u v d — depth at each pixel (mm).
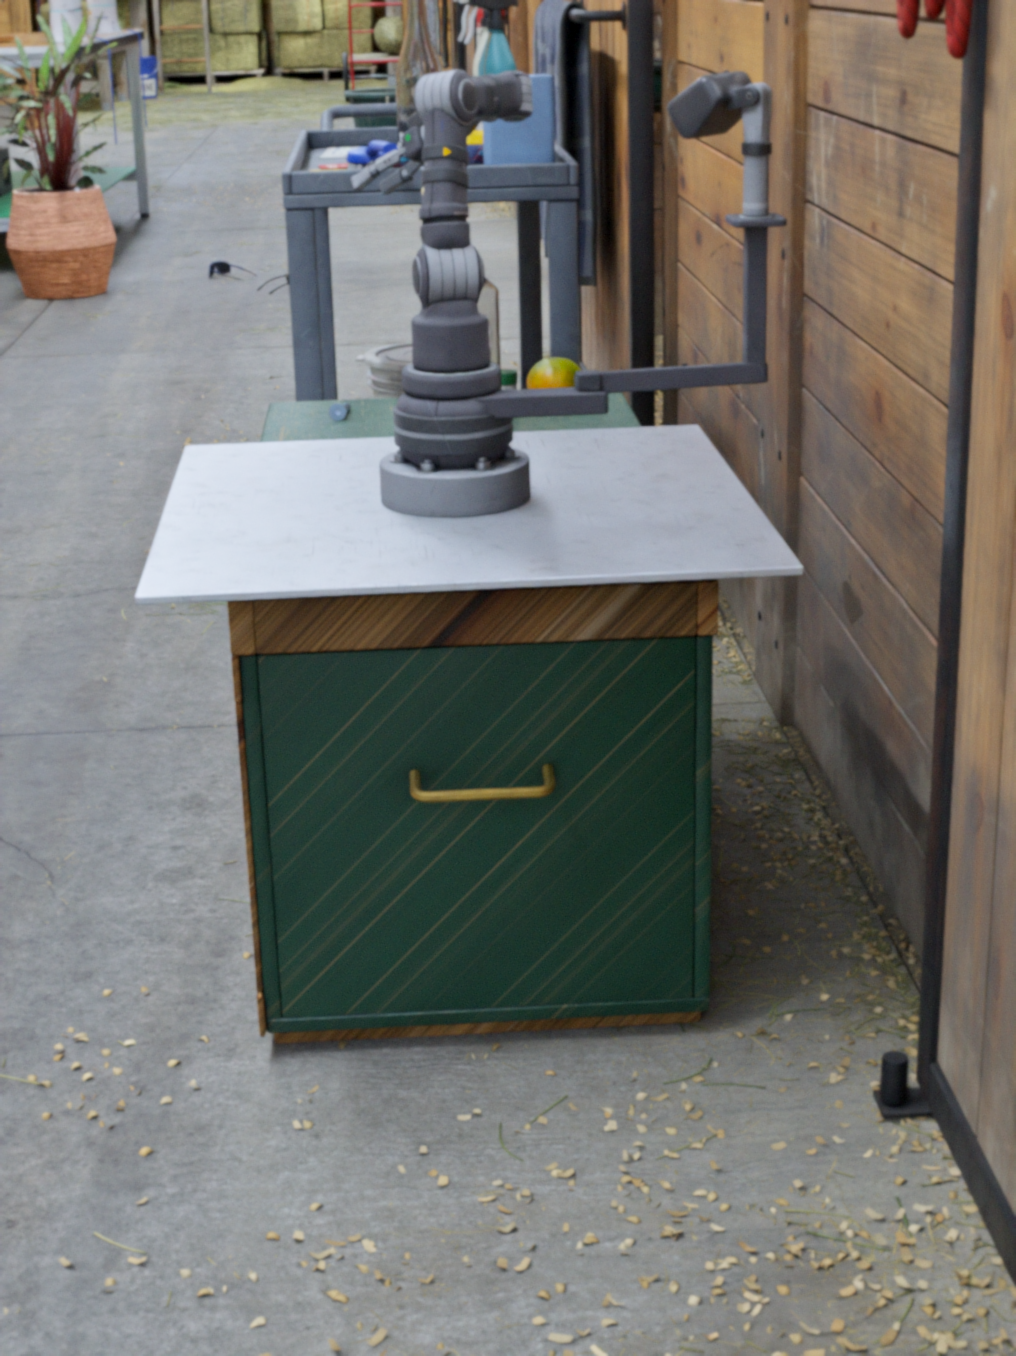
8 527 4466
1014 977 1776
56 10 8175
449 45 15520
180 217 9823
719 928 2556
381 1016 2272
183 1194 2031
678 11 4084
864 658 2695
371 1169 2066
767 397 3193
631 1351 1785
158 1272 1910
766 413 3208
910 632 2435
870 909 2594
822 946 2500
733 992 2396
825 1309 1832
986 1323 1803
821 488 2919
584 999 2279
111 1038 2331
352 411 2858
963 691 1903
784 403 3055
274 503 2348
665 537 2171
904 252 2383
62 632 3753
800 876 2692
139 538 4351
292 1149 2104
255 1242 1952
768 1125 2124
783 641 3162
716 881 2684
